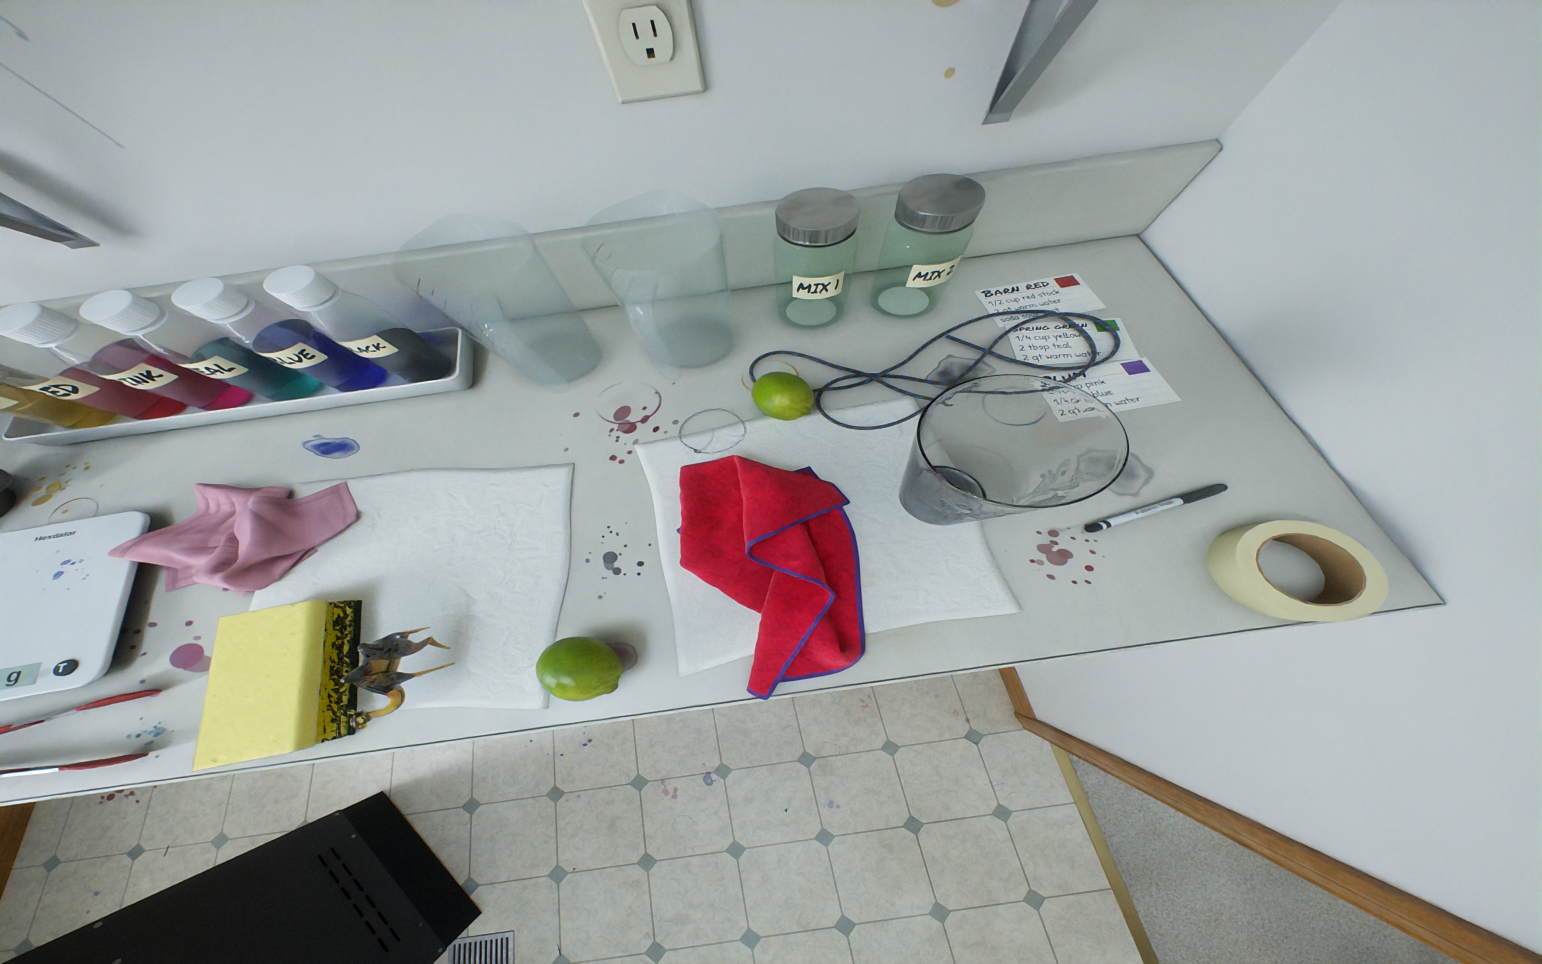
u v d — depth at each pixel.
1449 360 0.308
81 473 0.446
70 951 0.615
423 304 0.455
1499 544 0.306
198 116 0.291
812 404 0.399
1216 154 0.412
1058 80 0.341
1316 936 0.915
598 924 0.984
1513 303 0.278
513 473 0.418
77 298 0.402
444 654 0.357
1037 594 0.352
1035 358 0.438
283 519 0.396
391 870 0.958
